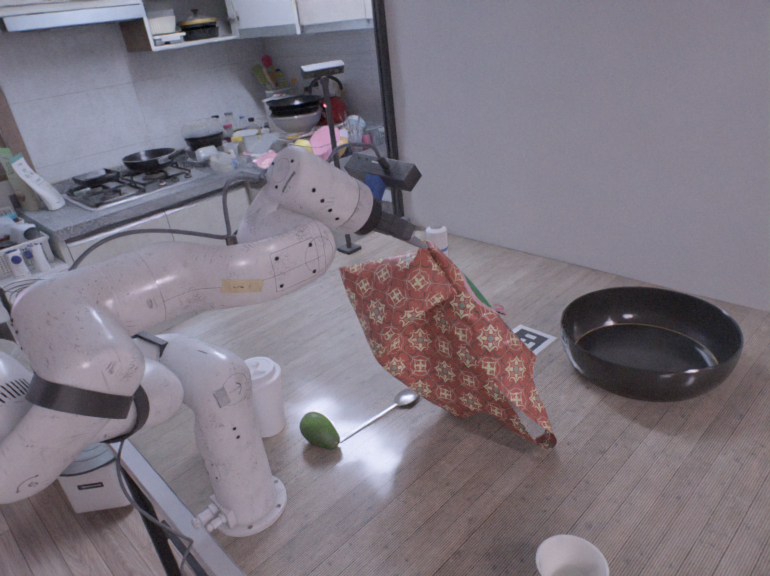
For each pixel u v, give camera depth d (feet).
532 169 5.136
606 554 2.605
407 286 2.971
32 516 6.814
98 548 6.269
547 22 4.498
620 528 2.716
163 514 3.289
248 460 2.803
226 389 2.553
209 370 2.536
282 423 3.623
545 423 3.141
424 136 5.933
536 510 2.861
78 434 1.705
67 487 6.349
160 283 1.881
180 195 8.691
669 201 4.365
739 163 3.922
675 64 3.963
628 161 4.470
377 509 2.982
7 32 8.071
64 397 1.584
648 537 2.658
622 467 3.042
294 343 4.565
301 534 2.899
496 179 5.475
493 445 3.295
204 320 5.102
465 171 5.717
